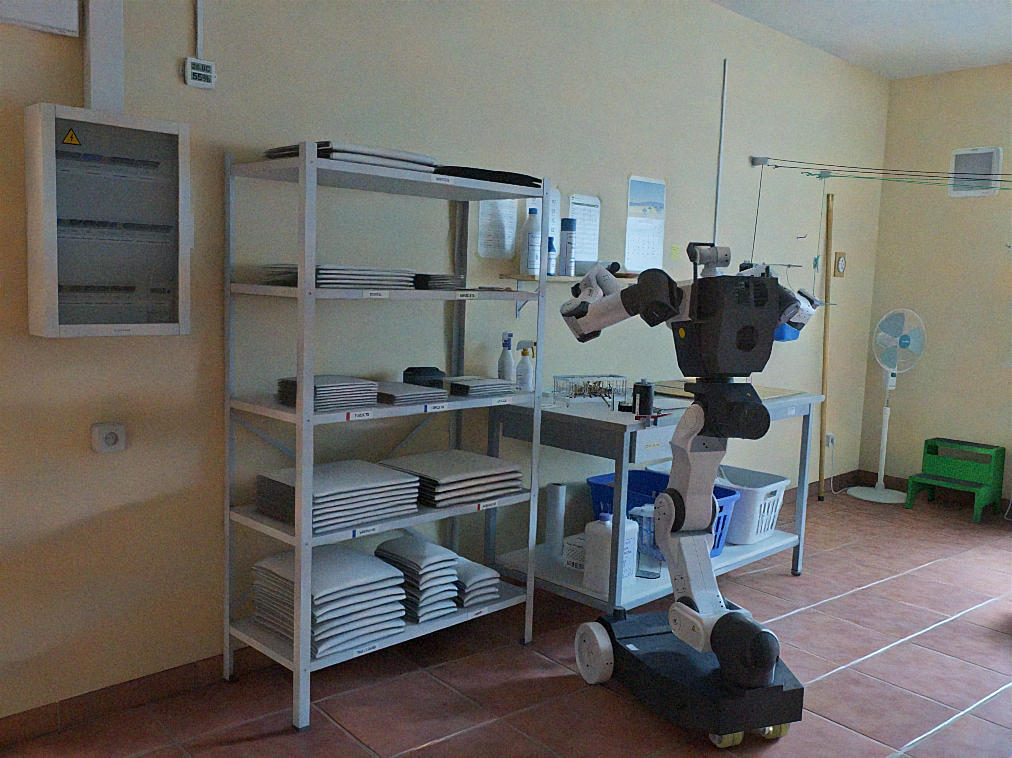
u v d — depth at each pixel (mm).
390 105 3244
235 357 2919
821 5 4563
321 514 2714
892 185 6149
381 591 2869
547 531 3801
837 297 5918
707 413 2810
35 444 2517
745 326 2714
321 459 3195
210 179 2796
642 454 3271
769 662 2654
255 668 3085
